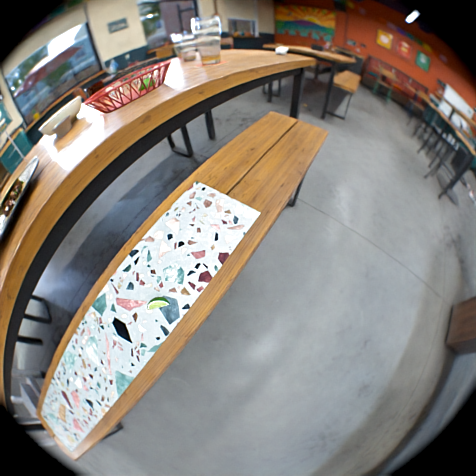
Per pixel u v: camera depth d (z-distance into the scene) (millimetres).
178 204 485
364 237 868
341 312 700
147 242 435
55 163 175
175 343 318
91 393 229
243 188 496
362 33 1528
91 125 219
